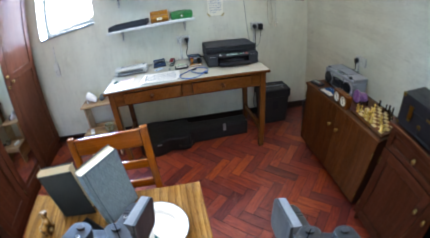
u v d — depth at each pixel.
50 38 1.736
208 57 1.763
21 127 1.443
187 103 2.387
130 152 1.858
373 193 0.975
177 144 2.054
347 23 1.519
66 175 0.531
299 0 2.027
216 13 1.990
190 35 2.056
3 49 1.163
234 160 1.916
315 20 1.995
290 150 1.949
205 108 2.451
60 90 2.037
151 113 2.370
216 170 1.826
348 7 1.437
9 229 0.880
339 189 1.448
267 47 2.235
